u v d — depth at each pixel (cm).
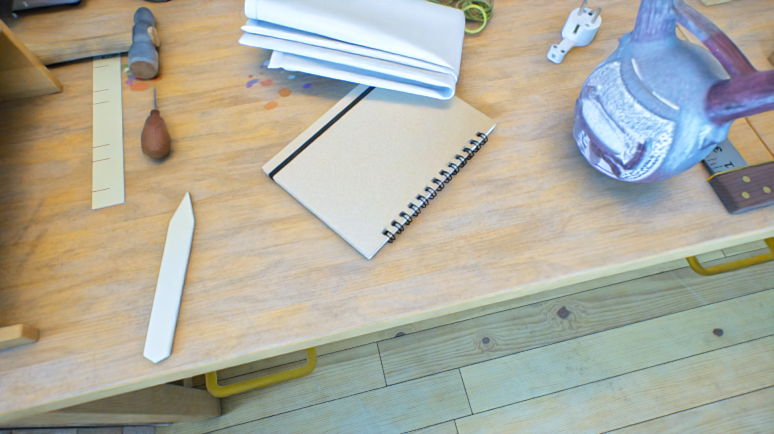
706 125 34.7
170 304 38.5
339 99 49.4
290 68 45.7
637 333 123.8
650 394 116.9
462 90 50.2
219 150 46.2
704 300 128.1
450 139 46.0
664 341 122.9
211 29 53.7
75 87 49.5
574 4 56.6
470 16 53.6
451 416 113.8
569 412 114.7
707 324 125.2
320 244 41.8
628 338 123.1
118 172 44.7
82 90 49.3
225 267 40.7
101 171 44.7
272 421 112.7
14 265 40.4
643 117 35.8
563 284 43.2
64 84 49.7
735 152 46.1
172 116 48.0
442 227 42.7
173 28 53.7
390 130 46.5
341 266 40.9
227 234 42.1
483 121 47.1
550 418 114.0
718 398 116.7
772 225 43.4
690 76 34.5
